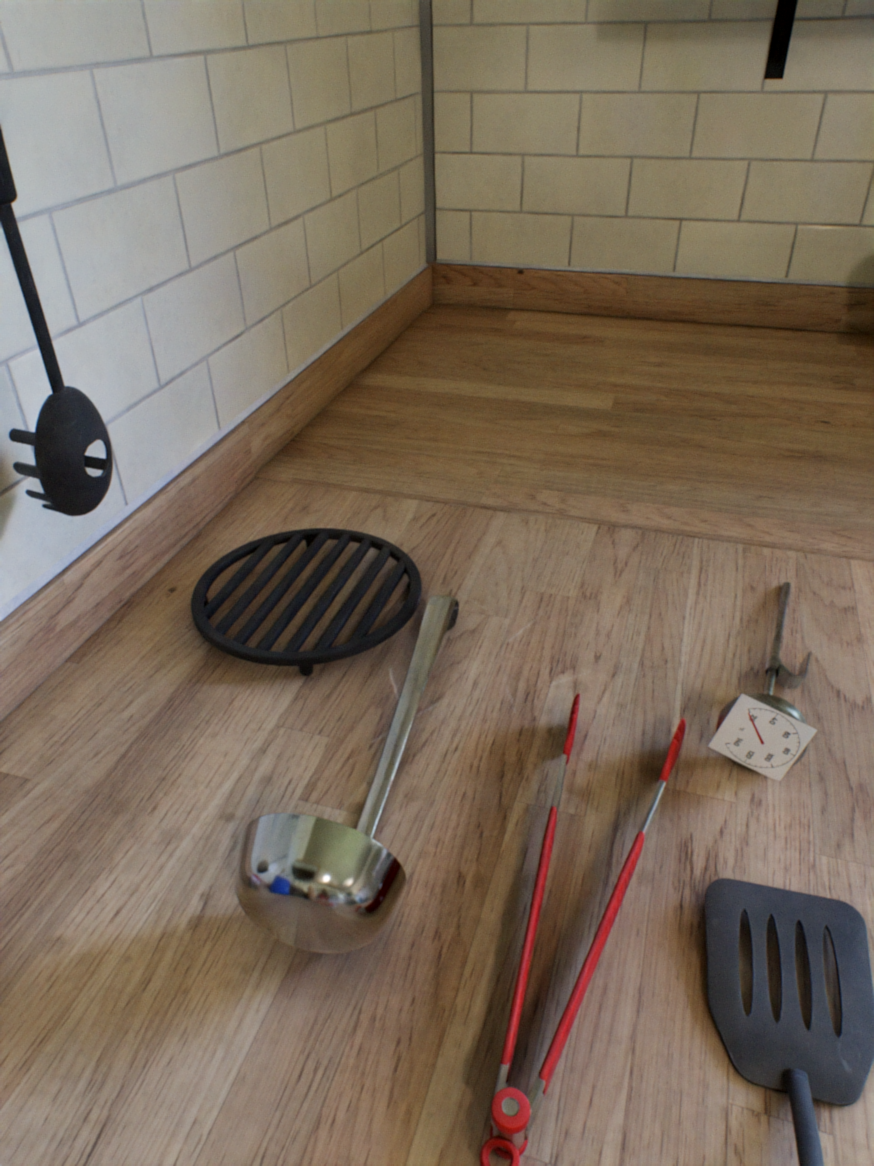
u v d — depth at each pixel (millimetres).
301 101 851
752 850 477
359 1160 354
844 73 1030
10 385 548
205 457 766
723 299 1201
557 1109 369
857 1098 368
